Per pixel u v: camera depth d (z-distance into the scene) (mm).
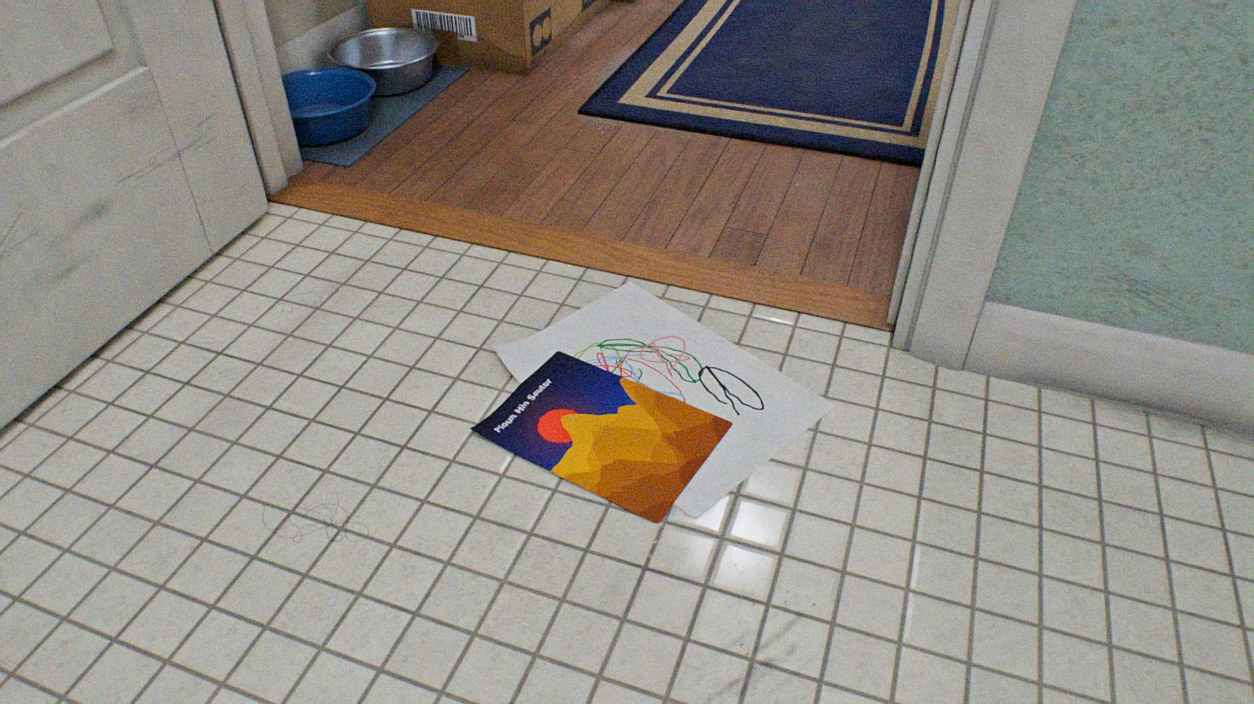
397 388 898
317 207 1172
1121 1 684
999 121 759
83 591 703
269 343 954
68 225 859
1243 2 655
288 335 965
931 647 670
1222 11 663
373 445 835
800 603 701
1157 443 840
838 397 891
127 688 638
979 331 888
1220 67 686
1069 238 813
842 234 1132
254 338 960
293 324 980
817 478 805
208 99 1007
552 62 1580
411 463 817
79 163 857
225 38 1063
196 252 1038
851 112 1405
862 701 636
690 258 1079
